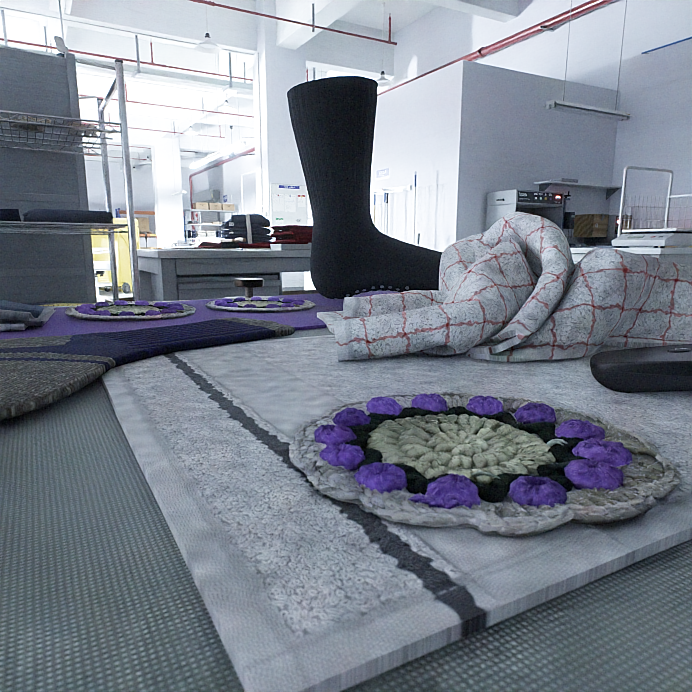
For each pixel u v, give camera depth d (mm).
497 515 137
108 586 124
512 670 100
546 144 6338
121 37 10883
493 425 208
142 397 260
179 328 419
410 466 168
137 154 20948
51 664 102
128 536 145
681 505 154
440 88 5917
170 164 17530
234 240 2854
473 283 360
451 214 5935
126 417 231
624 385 265
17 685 97
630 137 6734
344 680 95
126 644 106
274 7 9111
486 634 109
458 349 339
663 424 224
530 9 7852
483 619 110
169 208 17724
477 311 337
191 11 8821
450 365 331
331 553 130
